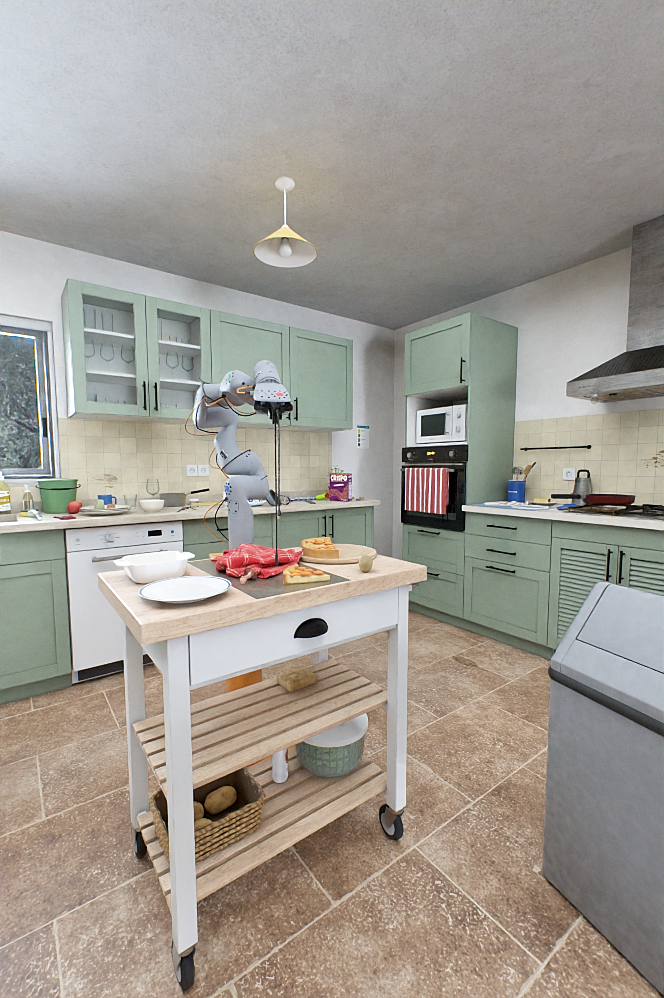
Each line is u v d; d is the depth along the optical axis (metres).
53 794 1.582
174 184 2.060
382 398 4.242
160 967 1.035
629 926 1.028
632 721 1.003
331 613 1.137
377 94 1.564
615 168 1.957
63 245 2.624
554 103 1.605
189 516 2.557
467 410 3.121
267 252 2.131
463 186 2.080
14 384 2.578
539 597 2.637
